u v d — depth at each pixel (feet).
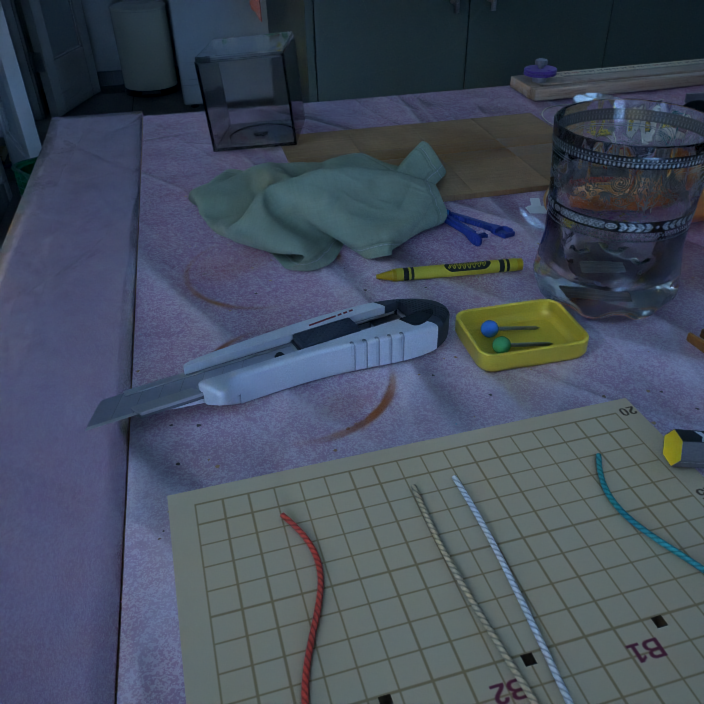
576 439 0.951
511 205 1.711
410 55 5.728
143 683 0.728
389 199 1.572
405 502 0.863
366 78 5.749
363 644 0.708
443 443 0.949
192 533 0.830
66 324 1.306
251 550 0.807
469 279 1.414
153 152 2.079
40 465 0.997
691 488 0.874
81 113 11.044
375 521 0.839
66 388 1.143
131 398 1.054
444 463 0.918
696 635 0.710
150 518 0.911
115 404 1.043
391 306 1.232
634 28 6.032
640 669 0.682
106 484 0.965
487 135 2.106
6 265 1.502
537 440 0.951
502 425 0.977
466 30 5.719
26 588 0.827
